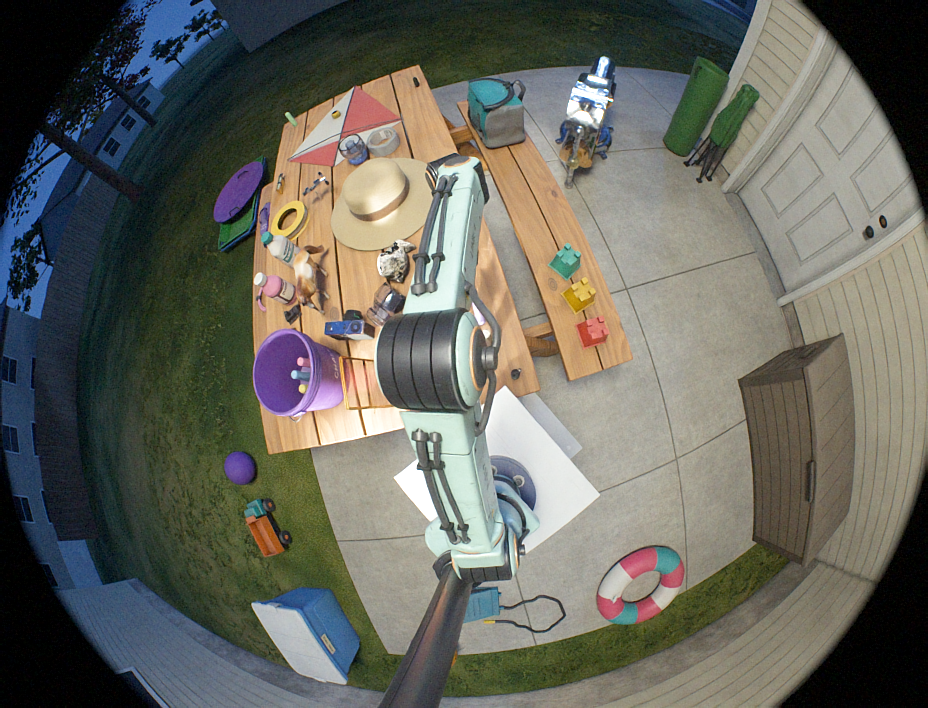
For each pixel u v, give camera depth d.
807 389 0.655
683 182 1.448
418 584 1.254
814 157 0.529
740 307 1.256
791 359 0.894
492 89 0.951
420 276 0.205
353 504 1.388
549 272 1.015
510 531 0.324
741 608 0.774
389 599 1.250
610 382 1.323
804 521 0.547
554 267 1.004
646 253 1.407
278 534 1.357
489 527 0.249
